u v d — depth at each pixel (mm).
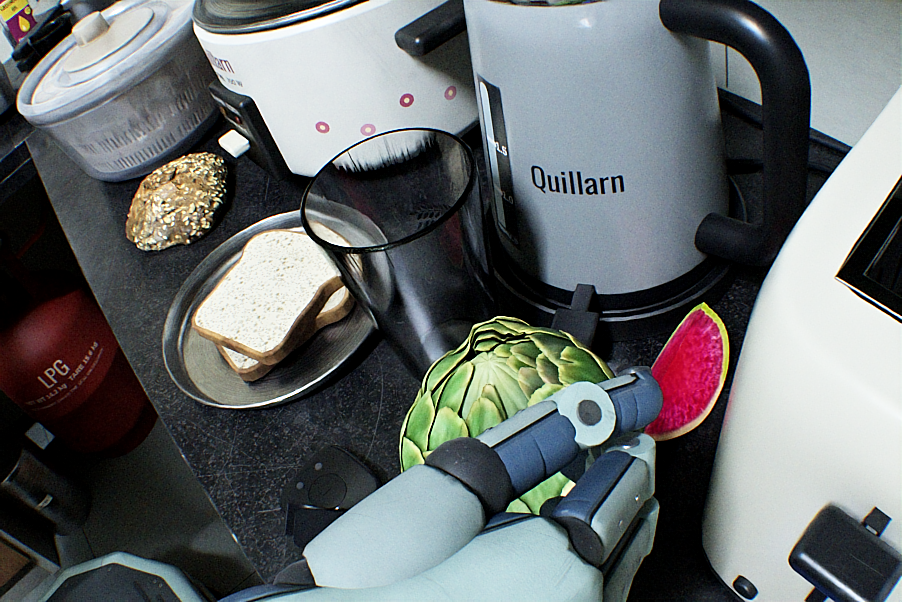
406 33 444
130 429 1508
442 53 487
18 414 1753
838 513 167
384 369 452
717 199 382
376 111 498
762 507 223
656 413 153
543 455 137
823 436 175
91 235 659
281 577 115
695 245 386
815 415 175
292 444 432
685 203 363
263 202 605
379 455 412
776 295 189
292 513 364
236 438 446
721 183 382
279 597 105
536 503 238
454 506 121
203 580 1307
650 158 337
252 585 1277
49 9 932
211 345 505
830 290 182
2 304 1284
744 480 226
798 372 178
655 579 323
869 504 169
